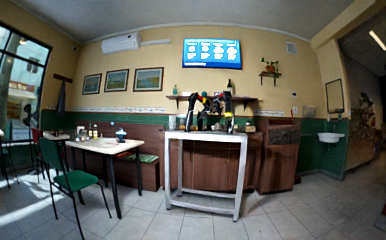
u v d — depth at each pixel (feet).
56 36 5.386
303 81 6.871
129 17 6.566
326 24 4.598
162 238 2.847
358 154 4.327
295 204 3.936
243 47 7.258
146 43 7.523
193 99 4.980
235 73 7.236
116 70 7.731
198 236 3.032
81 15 5.135
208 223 3.663
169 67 7.534
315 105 6.738
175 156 5.844
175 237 2.947
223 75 7.282
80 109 7.944
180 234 3.096
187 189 5.382
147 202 4.735
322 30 5.232
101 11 5.421
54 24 4.722
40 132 3.234
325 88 6.442
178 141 5.834
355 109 5.623
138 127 7.316
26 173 3.252
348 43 4.929
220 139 3.969
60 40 5.883
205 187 5.659
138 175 5.203
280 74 6.388
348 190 3.169
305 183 5.529
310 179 5.834
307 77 6.851
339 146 5.038
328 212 2.602
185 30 7.574
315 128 6.679
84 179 2.946
